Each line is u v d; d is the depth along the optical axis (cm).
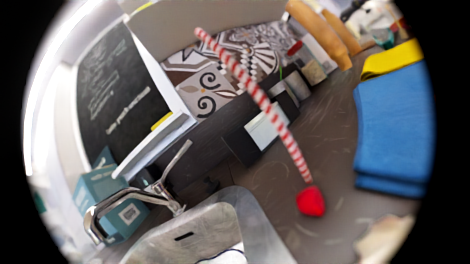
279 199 7.6
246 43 40.5
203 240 11.9
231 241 12.6
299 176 8.2
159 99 32.5
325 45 14.4
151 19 15.4
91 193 10.1
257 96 6.3
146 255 7.5
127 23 11.1
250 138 18.4
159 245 10.2
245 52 39.9
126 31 29.7
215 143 33.7
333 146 7.3
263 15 37.7
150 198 12.1
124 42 29.7
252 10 31.7
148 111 31.5
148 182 23.3
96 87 26.1
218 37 38.6
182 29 26.3
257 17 38.0
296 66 41.9
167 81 31.7
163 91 31.3
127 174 26.9
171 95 31.7
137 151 22.6
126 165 21.9
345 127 7.4
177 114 25.1
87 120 24.3
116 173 20.4
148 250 8.7
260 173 13.7
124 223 13.9
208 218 12.5
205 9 22.7
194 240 11.6
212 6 22.6
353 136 5.7
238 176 17.2
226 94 37.2
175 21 21.4
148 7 11.3
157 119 32.0
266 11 34.8
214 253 11.7
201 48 37.0
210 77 36.8
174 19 20.4
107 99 27.8
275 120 6.3
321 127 11.3
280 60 42.6
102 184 15.4
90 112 25.0
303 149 11.1
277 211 6.5
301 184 7.2
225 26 36.4
